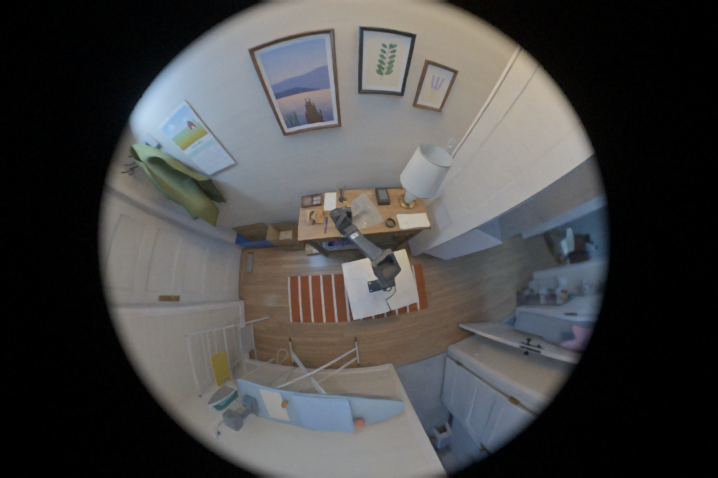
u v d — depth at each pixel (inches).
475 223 23.86
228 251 53.48
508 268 58.25
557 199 19.78
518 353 19.54
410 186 25.57
